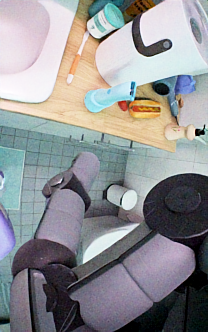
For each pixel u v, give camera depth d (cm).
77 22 36.3
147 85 57.4
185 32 21.9
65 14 31.8
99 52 40.0
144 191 152.2
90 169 7.5
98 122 46.3
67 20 32.5
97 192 156.1
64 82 38.0
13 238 24.0
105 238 109.5
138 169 160.9
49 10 29.2
